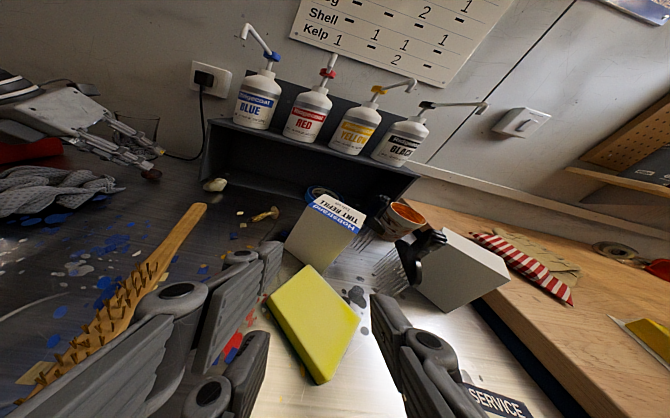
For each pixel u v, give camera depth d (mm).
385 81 415
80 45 396
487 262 226
